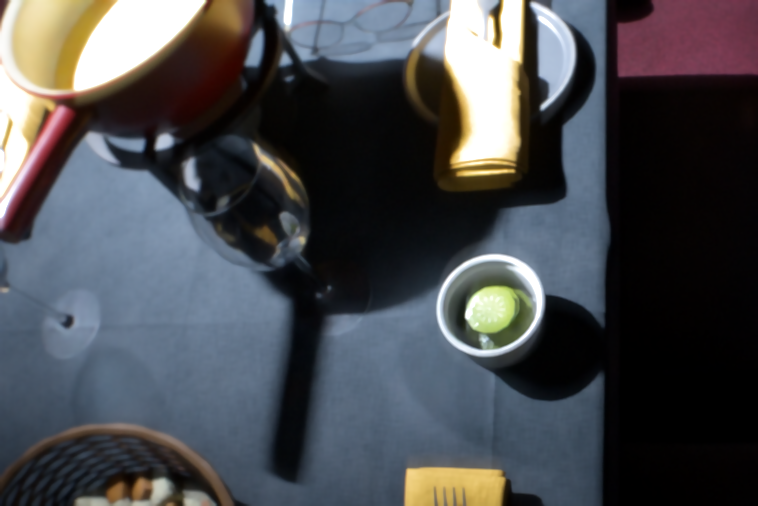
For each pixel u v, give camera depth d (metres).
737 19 1.640
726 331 0.908
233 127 0.606
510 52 0.697
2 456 0.653
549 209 0.672
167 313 0.681
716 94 1.015
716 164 0.979
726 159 0.980
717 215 0.957
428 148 0.706
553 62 0.710
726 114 1.001
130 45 0.586
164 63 0.516
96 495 0.610
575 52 0.703
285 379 0.647
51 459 0.581
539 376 0.626
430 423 0.622
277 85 0.729
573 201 0.673
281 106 0.719
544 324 0.625
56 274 0.711
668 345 0.910
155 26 0.590
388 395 0.633
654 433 1.368
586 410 0.613
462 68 0.677
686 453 0.871
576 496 0.593
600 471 0.599
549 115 0.704
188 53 0.526
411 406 0.628
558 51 0.714
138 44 0.585
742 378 0.909
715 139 0.990
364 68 0.747
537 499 0.595
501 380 0.628
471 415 0.621
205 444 0.636
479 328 0.607
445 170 0.652
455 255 0.667
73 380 0.670
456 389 0.629
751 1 1.654
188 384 0.655
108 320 0.686
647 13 0.993
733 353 0.902
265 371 0.651
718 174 0.975
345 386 0.639
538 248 0.661
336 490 0.612
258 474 0.622
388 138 0.715
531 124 0.703
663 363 0.907
